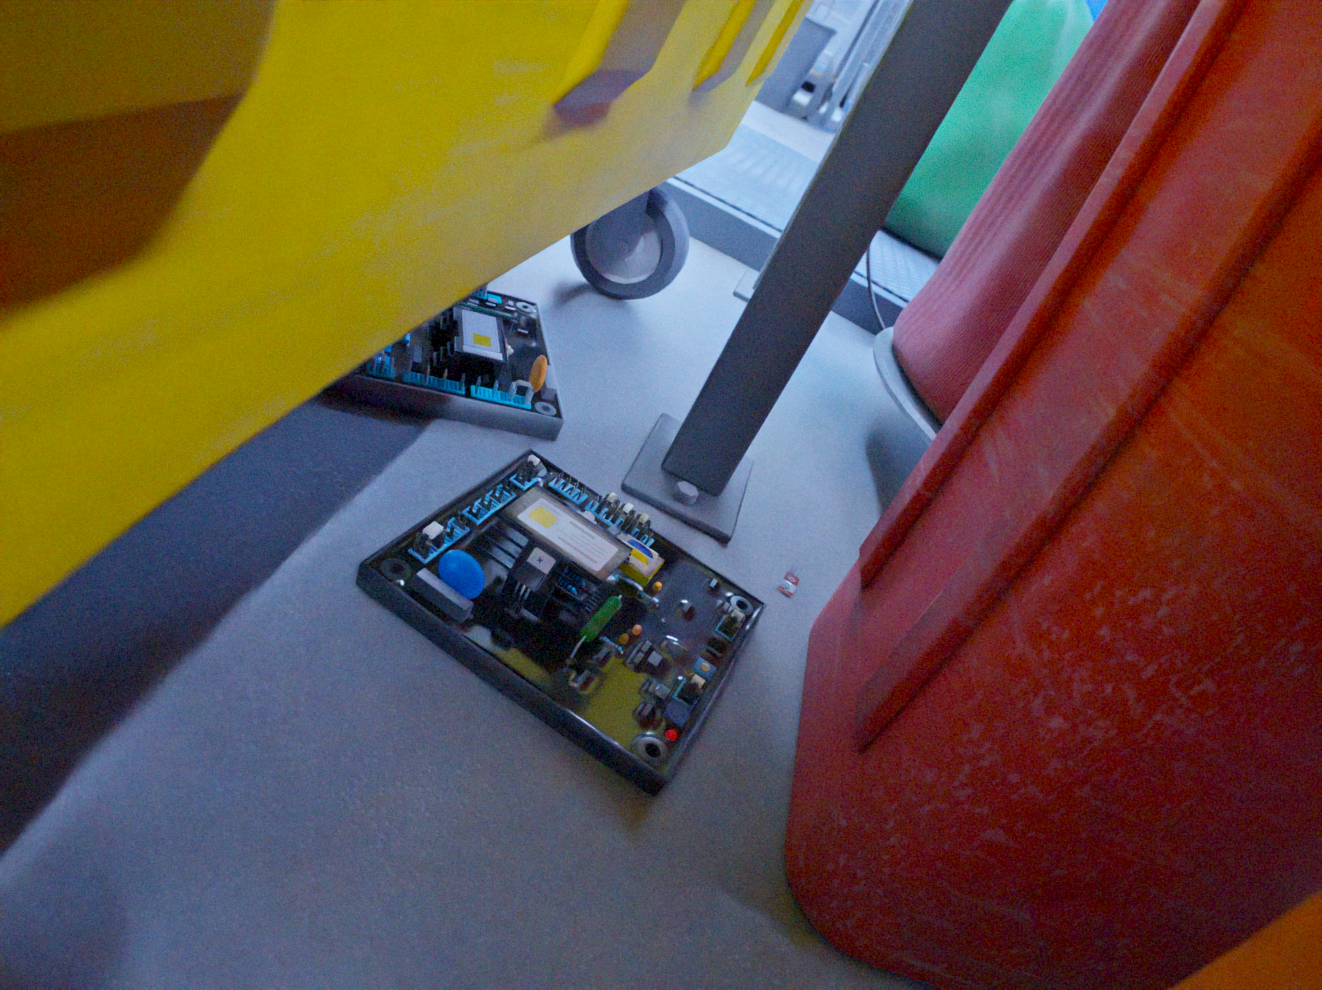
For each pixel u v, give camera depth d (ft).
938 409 1.795
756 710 1.181
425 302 0.603
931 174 3.722
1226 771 0.600
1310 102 0.481
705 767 1.055
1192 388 0.567
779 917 0.912
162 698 0.779
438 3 0.352
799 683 1.270
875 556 1.136
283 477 1.120
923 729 0.786
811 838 0.922
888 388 1.923
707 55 1.041
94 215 0.226
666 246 2.026
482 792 0.883
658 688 1.066
